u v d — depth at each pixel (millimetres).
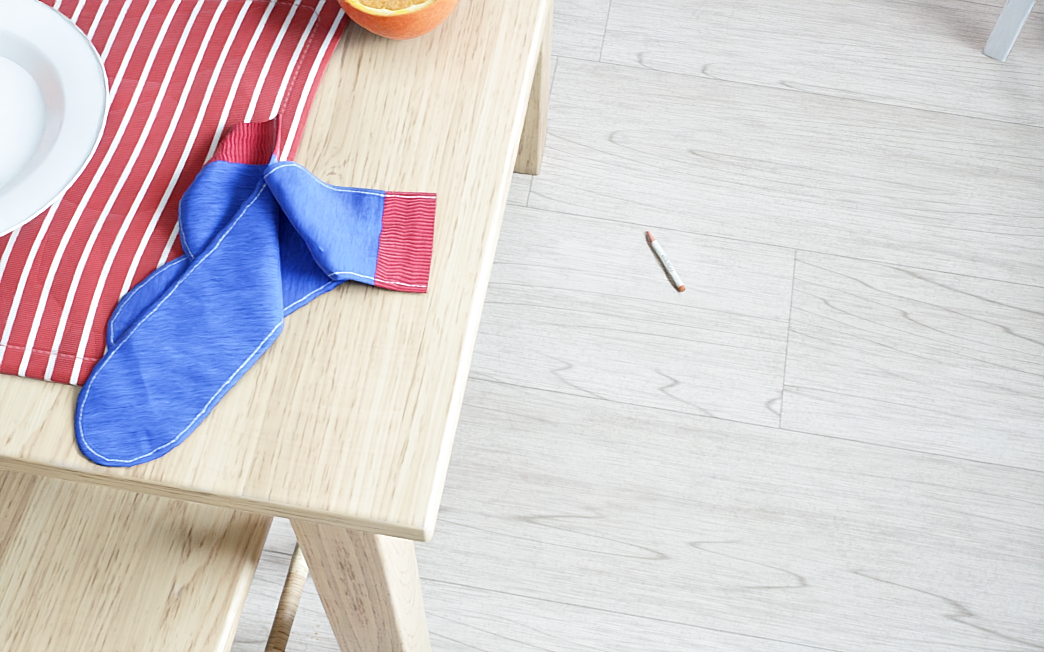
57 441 678
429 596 1412
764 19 1799
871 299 1594
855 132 1712
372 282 716
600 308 1582
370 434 683
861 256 1623
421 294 723
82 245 731
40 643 925
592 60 1761
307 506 665
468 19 815
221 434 681
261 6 813
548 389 1530
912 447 1503
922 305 1591
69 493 978
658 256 1614
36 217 739
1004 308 1591
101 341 702
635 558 1435
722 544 1445
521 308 1580
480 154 768
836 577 1429
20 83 777
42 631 929
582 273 1604
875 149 1699
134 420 681
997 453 1501
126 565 952
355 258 718
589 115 1718
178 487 670
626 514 1459
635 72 1752
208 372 691
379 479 671
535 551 1437
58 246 731
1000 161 1694
